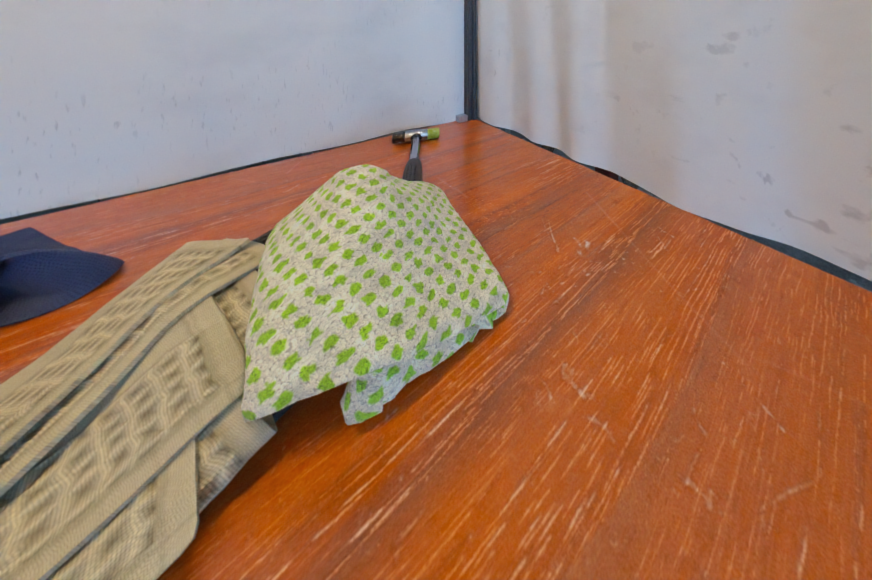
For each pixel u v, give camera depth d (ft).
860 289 0.672
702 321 0.597
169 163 1.133
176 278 0.548
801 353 0.537
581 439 0.423
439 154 1.418
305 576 0.316
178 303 0.496
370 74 1.629
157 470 0.345
